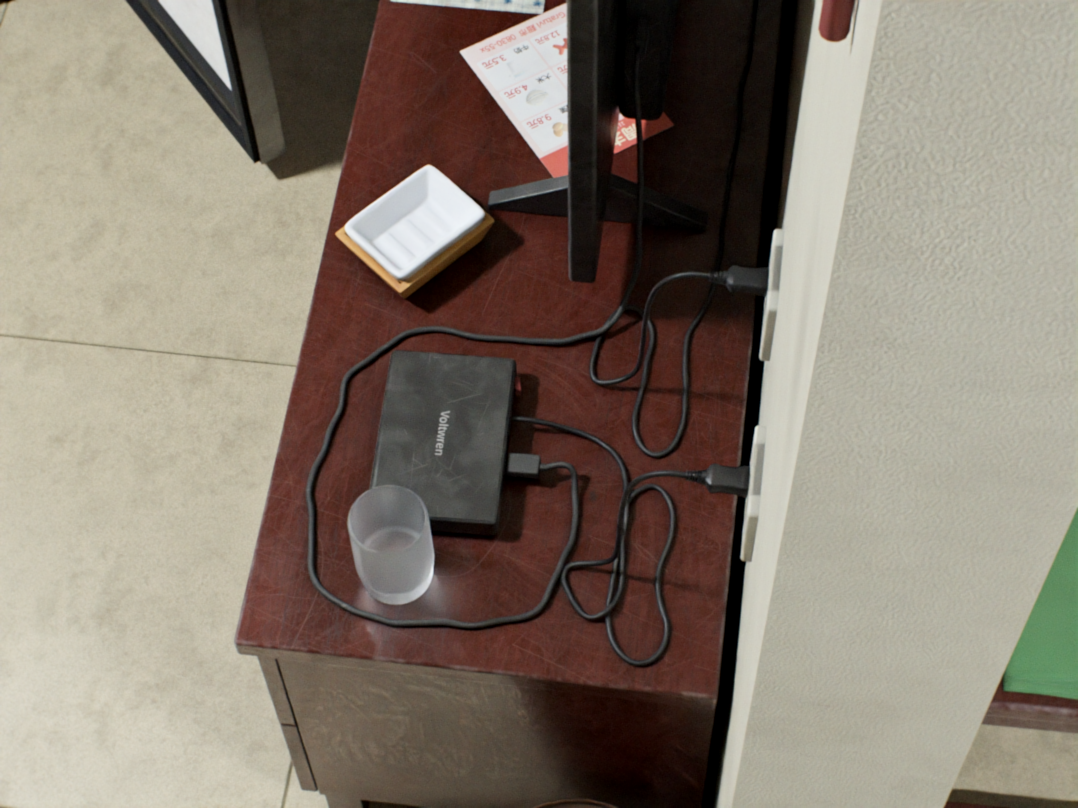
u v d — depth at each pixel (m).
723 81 2.170
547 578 1.877
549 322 2.018
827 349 0.997
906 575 1.192
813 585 1.219
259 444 2.505
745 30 2.205
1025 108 0.827
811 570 1.202
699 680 1.825
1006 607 1.211
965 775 2.282
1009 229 0.897
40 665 2.359
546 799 2.126
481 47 2.194
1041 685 1.848
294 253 2.647
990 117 0.834
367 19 2.845
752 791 1.524
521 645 1.844
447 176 2.110
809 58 1.619
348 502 1.919
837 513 1.138
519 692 1.888
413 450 1.911
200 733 2.315
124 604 2.397
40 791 2.283
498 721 1.956
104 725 2.321
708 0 2.227
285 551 1.894
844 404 1.039
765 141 2.129
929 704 1.347
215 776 2.289
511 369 1.956
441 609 1.863
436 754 2.054
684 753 1.966
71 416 2.527
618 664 1.834
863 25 0.893
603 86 1.791
